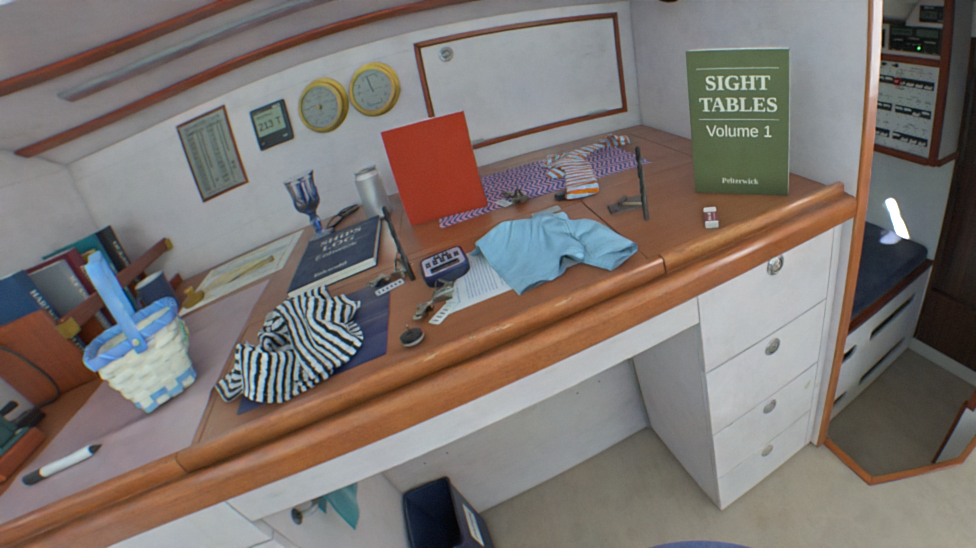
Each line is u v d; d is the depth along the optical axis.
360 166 0.840
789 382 0.910
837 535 0.884
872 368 1.893
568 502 0.986
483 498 0.914
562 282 0.532
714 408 0.751
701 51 0.659
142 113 0.337
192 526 0.168
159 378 0.215
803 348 0.886
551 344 0.440
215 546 0.188
